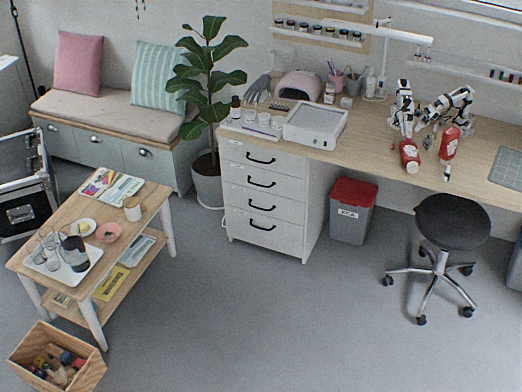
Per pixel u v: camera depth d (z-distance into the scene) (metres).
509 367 2.287
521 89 2.258
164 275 2.767
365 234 2.877
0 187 2.595
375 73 2.637
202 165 3.079
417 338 2.443
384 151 2.291
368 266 2.797
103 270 2.189
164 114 3.113
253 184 2.506
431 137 2.355
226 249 2.906
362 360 2.364
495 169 2.188
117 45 3.202
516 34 2.182
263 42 2.787
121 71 3.328
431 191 2.945
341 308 2.594
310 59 2.739
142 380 2.291
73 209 2.479
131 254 2.632
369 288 2.685
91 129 3.124
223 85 2.808
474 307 2.467
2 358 2.346
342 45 2.600
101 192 2.553
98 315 2.372
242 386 2.275
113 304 2.422
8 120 3.653
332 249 2.895
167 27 2.968
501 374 2.262
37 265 2.204
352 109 2.549
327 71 2.744
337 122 2.301
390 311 2.570
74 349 2.343
